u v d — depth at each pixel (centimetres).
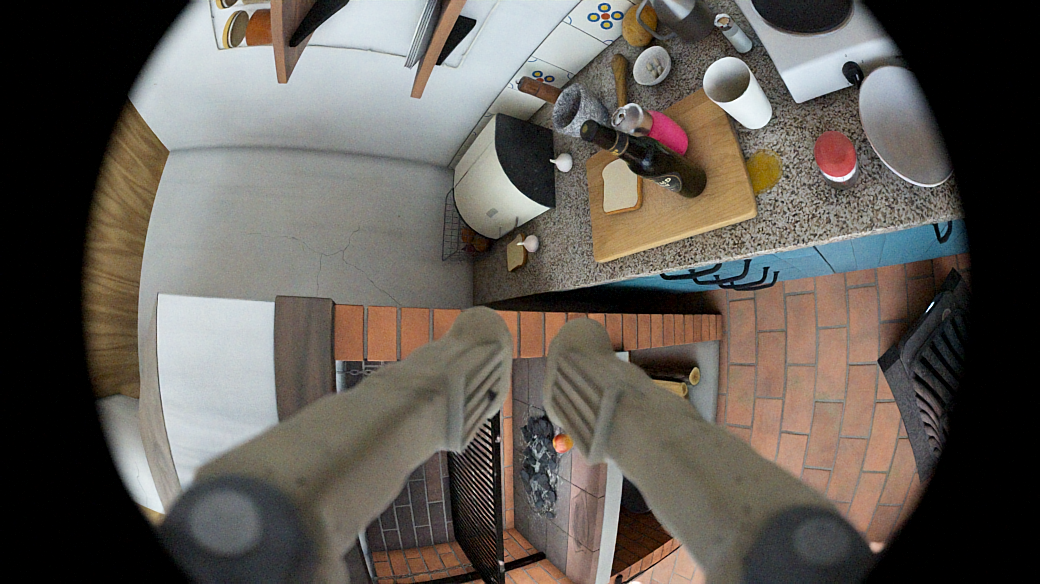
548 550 97.1
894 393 46.1
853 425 64.6
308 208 104.4
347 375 98.3
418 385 6.1
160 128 49.2
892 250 37.6
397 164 124.4
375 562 84.2
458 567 83.9
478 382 7.4
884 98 14.3
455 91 85.0
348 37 54.8
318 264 105.7
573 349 9.2
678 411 6.1
